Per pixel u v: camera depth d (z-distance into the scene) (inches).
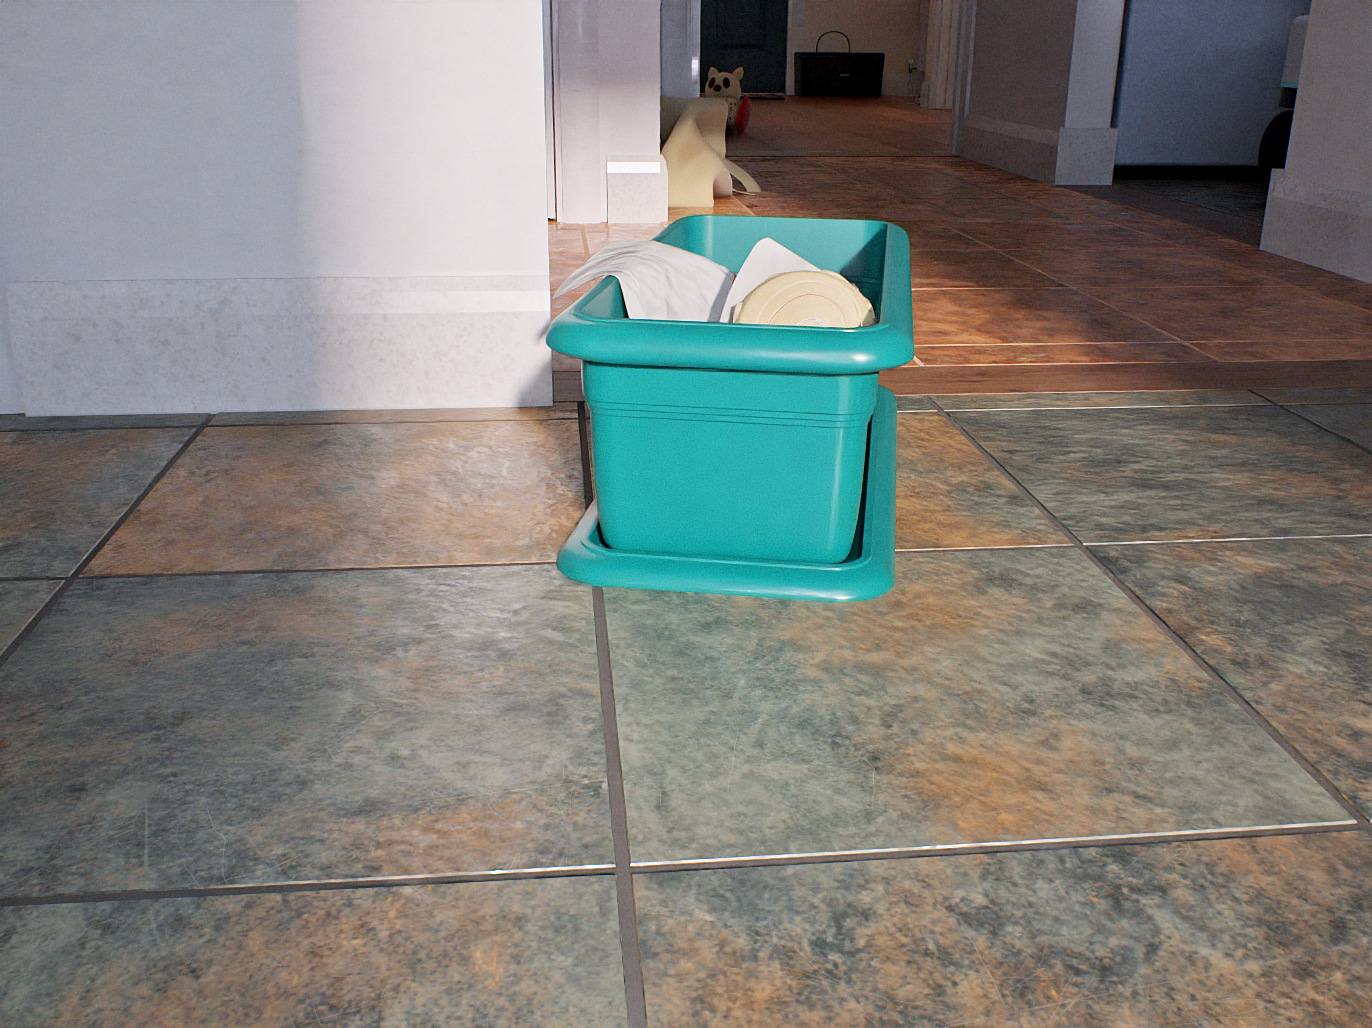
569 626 29.34
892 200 105.77
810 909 19.95
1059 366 52.94
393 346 45.24
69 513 35.84
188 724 25.04
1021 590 31.50
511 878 20.67
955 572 32.53
